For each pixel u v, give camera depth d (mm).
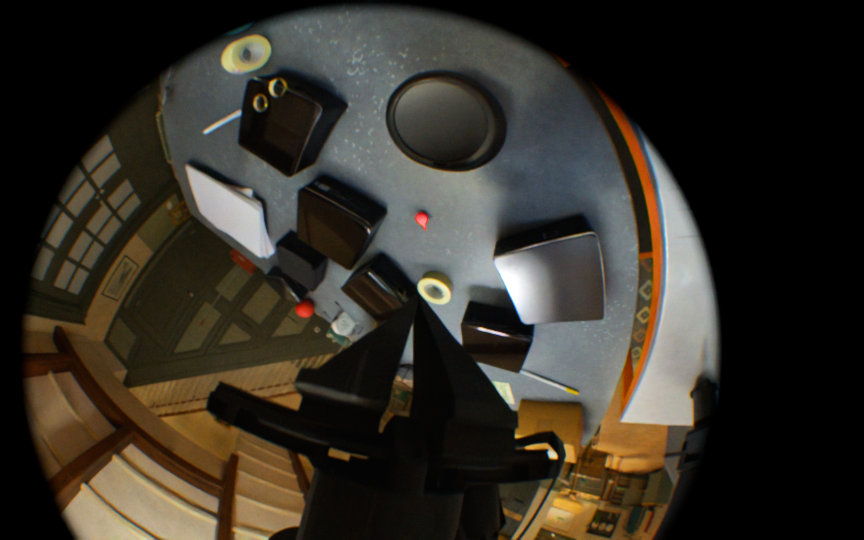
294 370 4114
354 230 216
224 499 1227
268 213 319
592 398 245
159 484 811
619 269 79
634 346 464
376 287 308
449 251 229
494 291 241
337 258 287
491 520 104
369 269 286
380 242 279
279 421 58
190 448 1673
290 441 69
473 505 116
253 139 114
